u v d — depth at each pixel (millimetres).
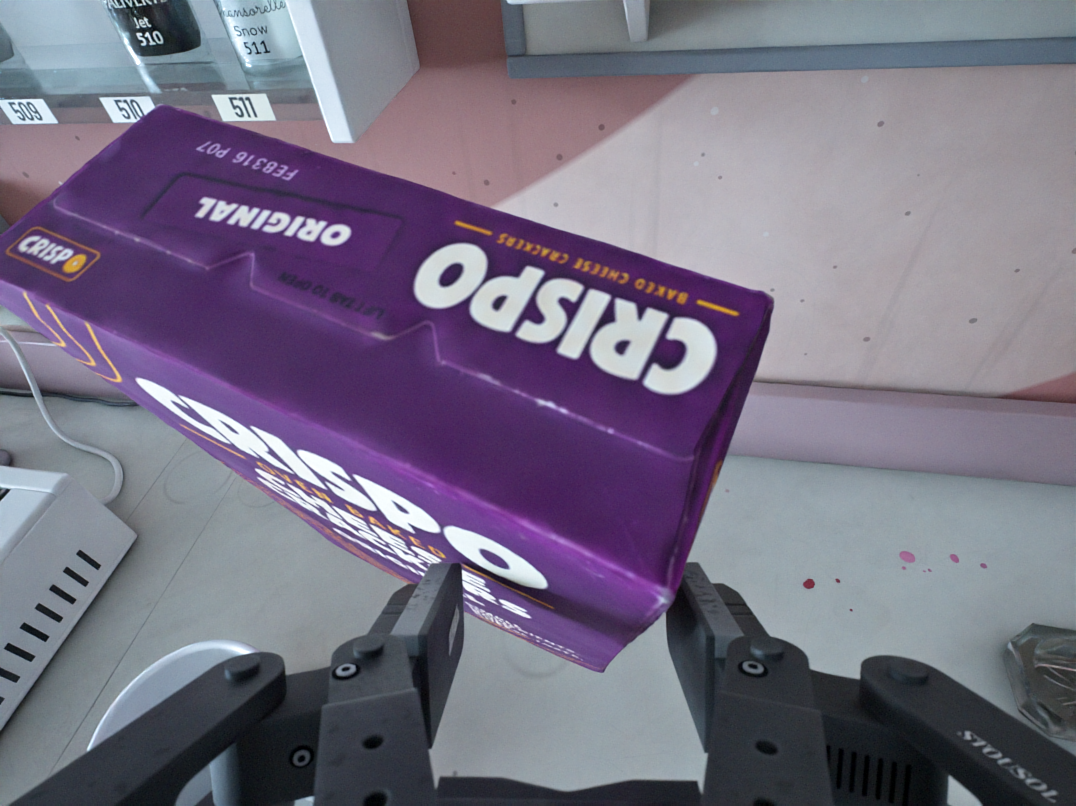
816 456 444
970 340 372
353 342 108
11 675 367
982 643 353
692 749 329
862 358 398
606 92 304
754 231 345
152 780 69
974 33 247
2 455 518
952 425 396
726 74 287
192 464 505
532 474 94
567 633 168
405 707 73
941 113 283
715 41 266
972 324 364
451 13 290
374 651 94
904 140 294
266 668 92
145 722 79
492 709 352
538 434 97
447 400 101
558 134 324
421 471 95
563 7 267
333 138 250
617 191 343
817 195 323
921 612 369
